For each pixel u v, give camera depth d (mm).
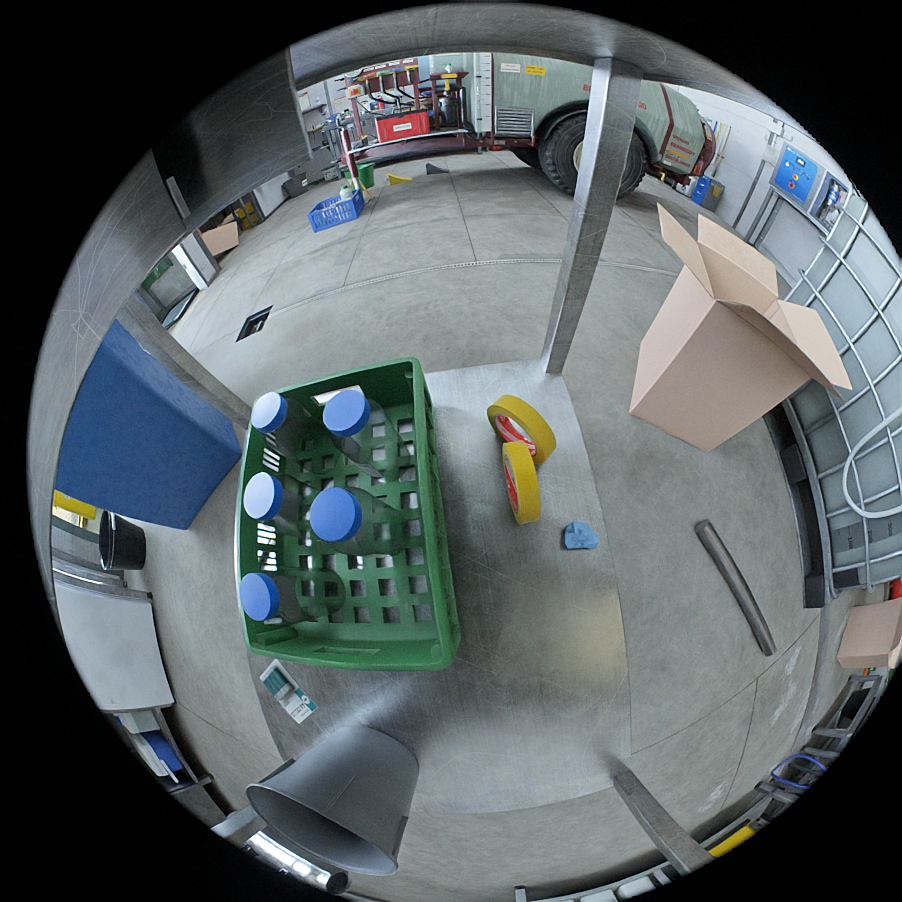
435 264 1027
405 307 925
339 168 1867
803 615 487
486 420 478
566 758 275
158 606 502
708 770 314
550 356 466
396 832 100
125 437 284
